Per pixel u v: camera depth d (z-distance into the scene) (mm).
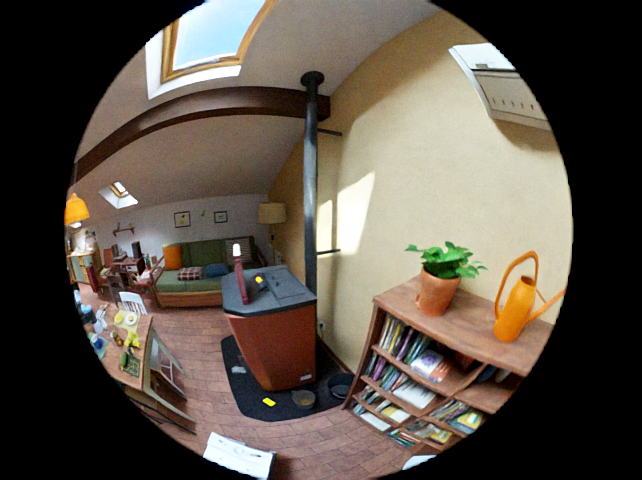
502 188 294
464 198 472
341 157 1127
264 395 878
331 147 1214
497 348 111
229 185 2402
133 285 1533
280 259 2515
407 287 561
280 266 1318
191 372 819
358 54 642
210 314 1923
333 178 1239
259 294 913
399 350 497
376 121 800
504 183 279
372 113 809
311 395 861
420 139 599
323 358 1434
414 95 534
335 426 551
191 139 1154
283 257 2517
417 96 522
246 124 1274
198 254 2467
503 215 307
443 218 572
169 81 402
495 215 345
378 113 771
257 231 3113
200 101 701
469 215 460
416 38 241
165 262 2023
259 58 591
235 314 739
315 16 246
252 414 595
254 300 849
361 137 929
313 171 1011
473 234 448
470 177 428
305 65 753
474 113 295
